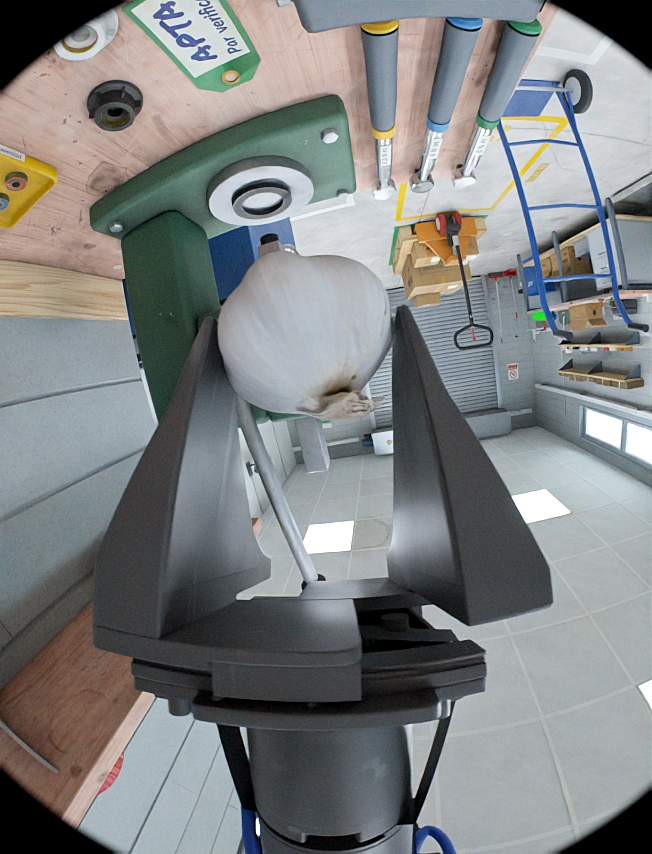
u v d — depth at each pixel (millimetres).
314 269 60
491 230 2475
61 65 64
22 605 217
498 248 3089
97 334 406
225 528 82
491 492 55
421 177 303
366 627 83
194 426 65
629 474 2721
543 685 1134
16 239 204
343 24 72
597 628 1307
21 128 90
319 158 234
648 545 1705
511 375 4990
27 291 261
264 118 184
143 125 154
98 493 377
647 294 1693
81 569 316
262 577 124
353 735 54
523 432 4986
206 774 361
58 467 316
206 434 71
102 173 187
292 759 52
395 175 329
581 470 3188
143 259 265
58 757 102
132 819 180
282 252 60
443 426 61
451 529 53
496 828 531
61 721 136
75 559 311
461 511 54
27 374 280
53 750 106
